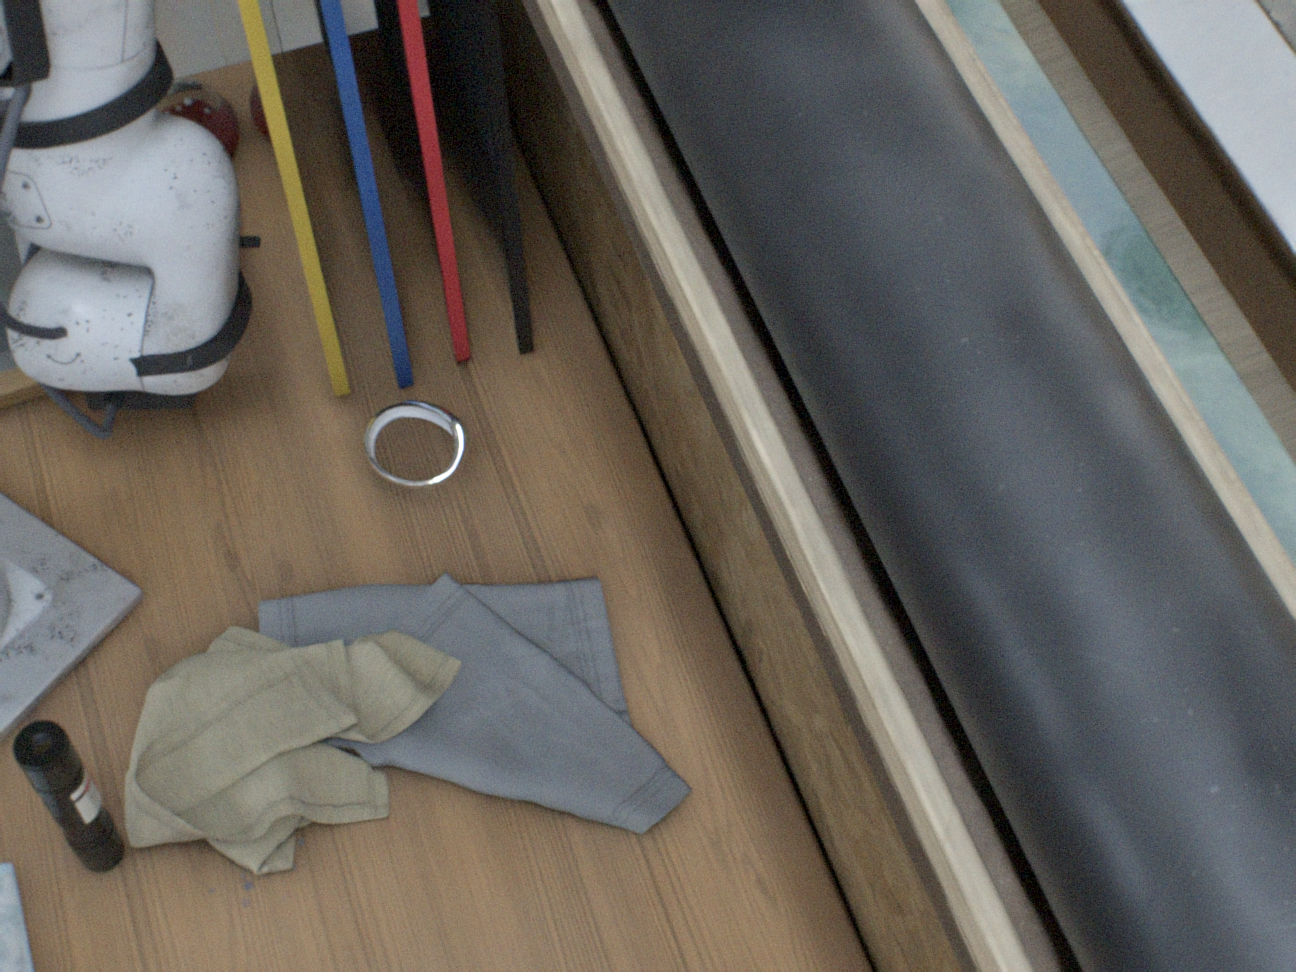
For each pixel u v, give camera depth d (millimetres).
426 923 1122
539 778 1154
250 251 1391
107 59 1020
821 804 1124
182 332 1132
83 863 1133
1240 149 742
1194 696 415
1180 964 397
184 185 1078
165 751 1161
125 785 1154
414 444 1301
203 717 1173
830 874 1137
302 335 1351
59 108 1032
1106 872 413
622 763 1166
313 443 1302
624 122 590
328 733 1158
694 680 1205
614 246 1232
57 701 1200
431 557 1254
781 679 1130
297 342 1347
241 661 1192
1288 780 404
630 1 573
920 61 524
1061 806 423
